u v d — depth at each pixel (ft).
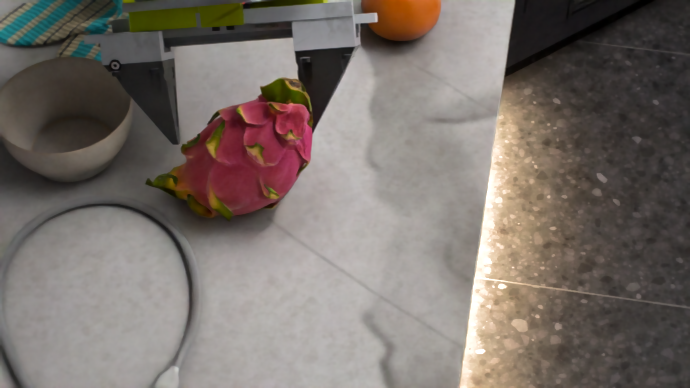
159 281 2.884
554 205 7.144
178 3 2.851
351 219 3.003
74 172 2.986
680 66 7.882
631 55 7.947
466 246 2.950
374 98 3.267
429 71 3.333
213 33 2.887
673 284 6.783
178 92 3.282
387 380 2.712
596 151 7.414
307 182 3.080
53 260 2.924
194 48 3.391
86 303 2.844
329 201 3.040
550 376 6.406
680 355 6.488
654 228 7.035
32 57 3.368
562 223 7.059
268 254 2.935
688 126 7.546
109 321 2.812
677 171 7.311
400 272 2.901
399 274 2.897
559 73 7.842
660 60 7.918
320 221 2.999
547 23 7.336
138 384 2.706
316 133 3.186
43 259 2.926
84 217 3.008
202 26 2.817
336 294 2.860
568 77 7.819
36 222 2.970
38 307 2.837
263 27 2.874
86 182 3.080
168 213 3.016
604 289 6.762
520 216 7.092
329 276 2.893
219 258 2.927
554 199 7.173
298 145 2.829
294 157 2.843
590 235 7.003
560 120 7.578
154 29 2.893
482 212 3.019
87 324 2.807
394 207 3.028
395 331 2.794
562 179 7.272
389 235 2.972
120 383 2.707
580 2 7.380
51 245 2.952
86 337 2.784
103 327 2.802
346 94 3.277
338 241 2.960
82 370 2.729
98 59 3.338
